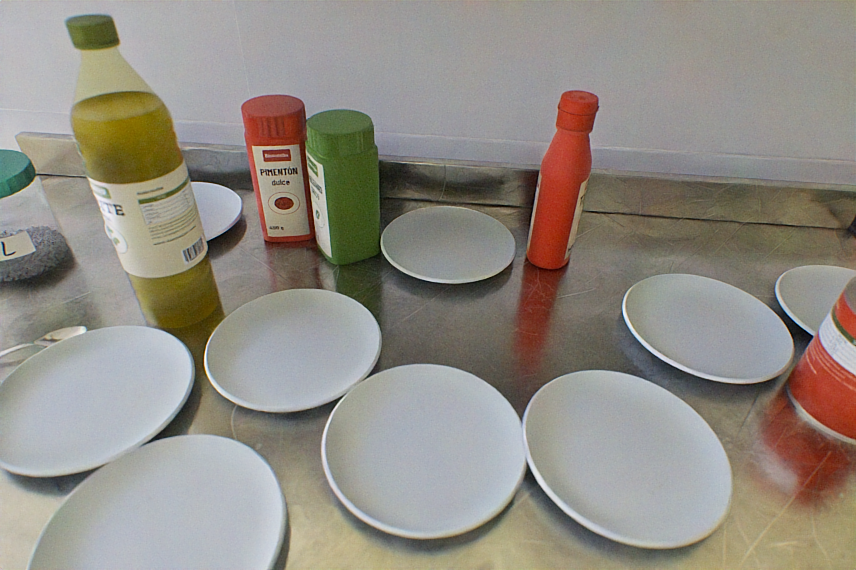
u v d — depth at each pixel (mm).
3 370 526
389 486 434
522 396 519
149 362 529
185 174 506
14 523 410
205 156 787
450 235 719
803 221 770
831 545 414
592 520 407
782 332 578
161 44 757
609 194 770
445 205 793
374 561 395
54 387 502
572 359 559
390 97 775
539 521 423
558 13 691
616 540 413
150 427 466
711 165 797
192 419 488
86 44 419
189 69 775
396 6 702
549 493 421
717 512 417
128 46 762
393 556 399
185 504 417
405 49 733
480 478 442
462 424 483
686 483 444
